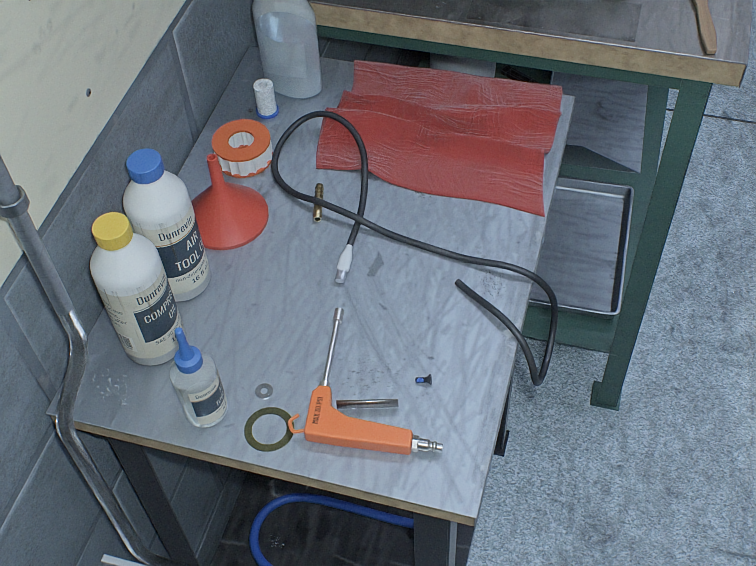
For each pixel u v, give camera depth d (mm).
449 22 1285
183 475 1455
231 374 1017
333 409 965
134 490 1285
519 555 1764
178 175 1198
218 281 1094
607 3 1293
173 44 1148
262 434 972
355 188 1173
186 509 1495
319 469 946
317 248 1118
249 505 1574
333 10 1325
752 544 1760
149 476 1136
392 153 1205
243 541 1537
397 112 1240
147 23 1007
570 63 1324
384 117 1215
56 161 890
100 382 1017
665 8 1282
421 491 928
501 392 991
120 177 1082
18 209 748
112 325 1062
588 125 2179
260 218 1134
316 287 1083
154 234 983
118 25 951
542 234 1118
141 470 1128
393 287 1079
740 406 1934
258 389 1002
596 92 2245
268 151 1193
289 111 1261
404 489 930
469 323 1045
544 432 1916
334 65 1314
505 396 992
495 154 1187
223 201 1107
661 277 2138
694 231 2215
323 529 1544
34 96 836
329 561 1512
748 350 2014
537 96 1256
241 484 1744
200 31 1208
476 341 1031
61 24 855
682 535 1776
